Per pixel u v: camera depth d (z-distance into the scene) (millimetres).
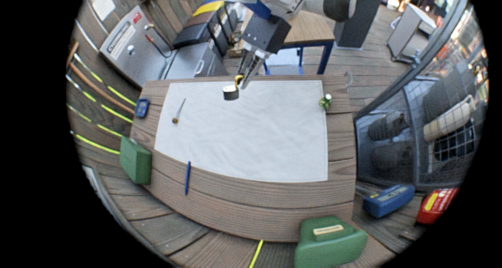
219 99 418
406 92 477
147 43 710
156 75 856
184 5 1217
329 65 1508
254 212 237
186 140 351
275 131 355
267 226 209
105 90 356
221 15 1472
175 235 92
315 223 177
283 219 221
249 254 117
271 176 293
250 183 285
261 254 123
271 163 311
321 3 265
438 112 286
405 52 1209
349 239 80
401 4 2294
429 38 302
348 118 351
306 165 300
